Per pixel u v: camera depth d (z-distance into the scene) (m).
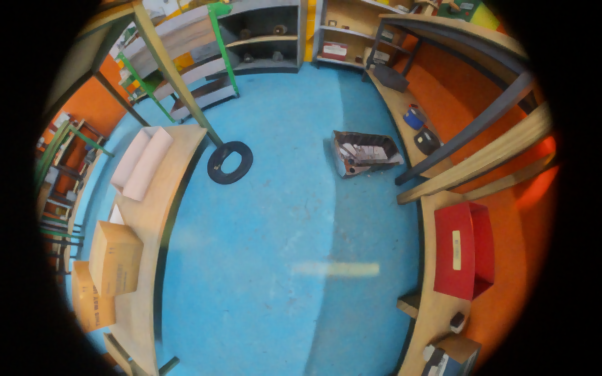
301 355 0.265
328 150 0.706
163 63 0.201
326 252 0.488
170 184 0.407
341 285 0.423
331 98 0.949
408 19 0.257
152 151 0.398
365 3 0.483
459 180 0.238
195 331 0.270
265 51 1.296
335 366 0.220
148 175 0.395
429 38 0.377
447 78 0.433
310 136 0.748
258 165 0.661
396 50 0.901
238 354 0.245
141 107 1.291
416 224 0.518
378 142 0.687
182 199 0.570
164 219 0.352
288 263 0.469
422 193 0.405
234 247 0.488
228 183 0.602
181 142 0.506
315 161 0.673
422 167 0.424
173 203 0.557
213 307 0.353
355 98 0.976
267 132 0.762
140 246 0.267
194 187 0.603
